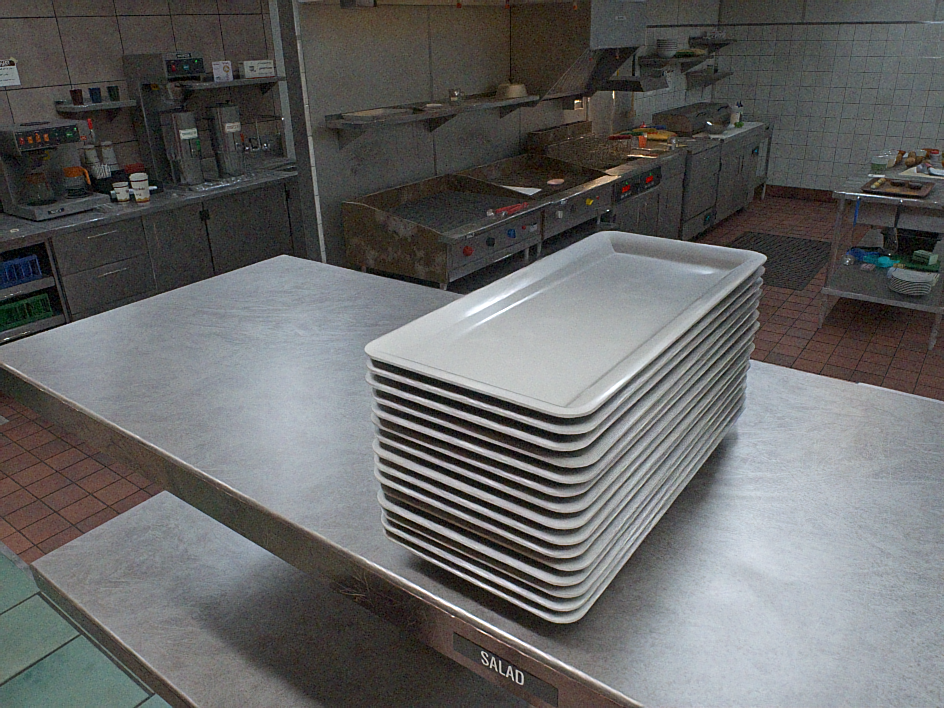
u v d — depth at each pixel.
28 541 2.872
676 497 0.564
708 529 0.561
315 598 0.968
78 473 3.325
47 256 4.012
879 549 0.533
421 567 0.532
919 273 4.442
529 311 0.567
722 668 0.439
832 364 4.149
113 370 0.866
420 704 0.809
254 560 1.042
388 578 0.527
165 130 4.743
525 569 0.446
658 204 5.520
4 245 3.761
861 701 0.413
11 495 3.172
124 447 0.739
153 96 4.792
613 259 0.686
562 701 0.454
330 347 0.911
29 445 3.569
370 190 4.107
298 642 0.898
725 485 0.614
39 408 0.860
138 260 4.422
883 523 0.560
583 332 0.525
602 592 0.502
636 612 0.484
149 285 4.520
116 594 0.983
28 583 2.645
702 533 0.557
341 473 0.649
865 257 4.997
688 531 0.560
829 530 0.555
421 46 4.179
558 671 0.447
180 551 1.064
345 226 3.828
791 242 6.447
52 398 0.820
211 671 0.859
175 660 0.875
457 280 3.868
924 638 0.453
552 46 4.692
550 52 4.715
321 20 3.559
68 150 4.402
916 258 4.927
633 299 0.585
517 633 0.470
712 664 0.442
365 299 1.071
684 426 0.536
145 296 4.514
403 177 4.307
